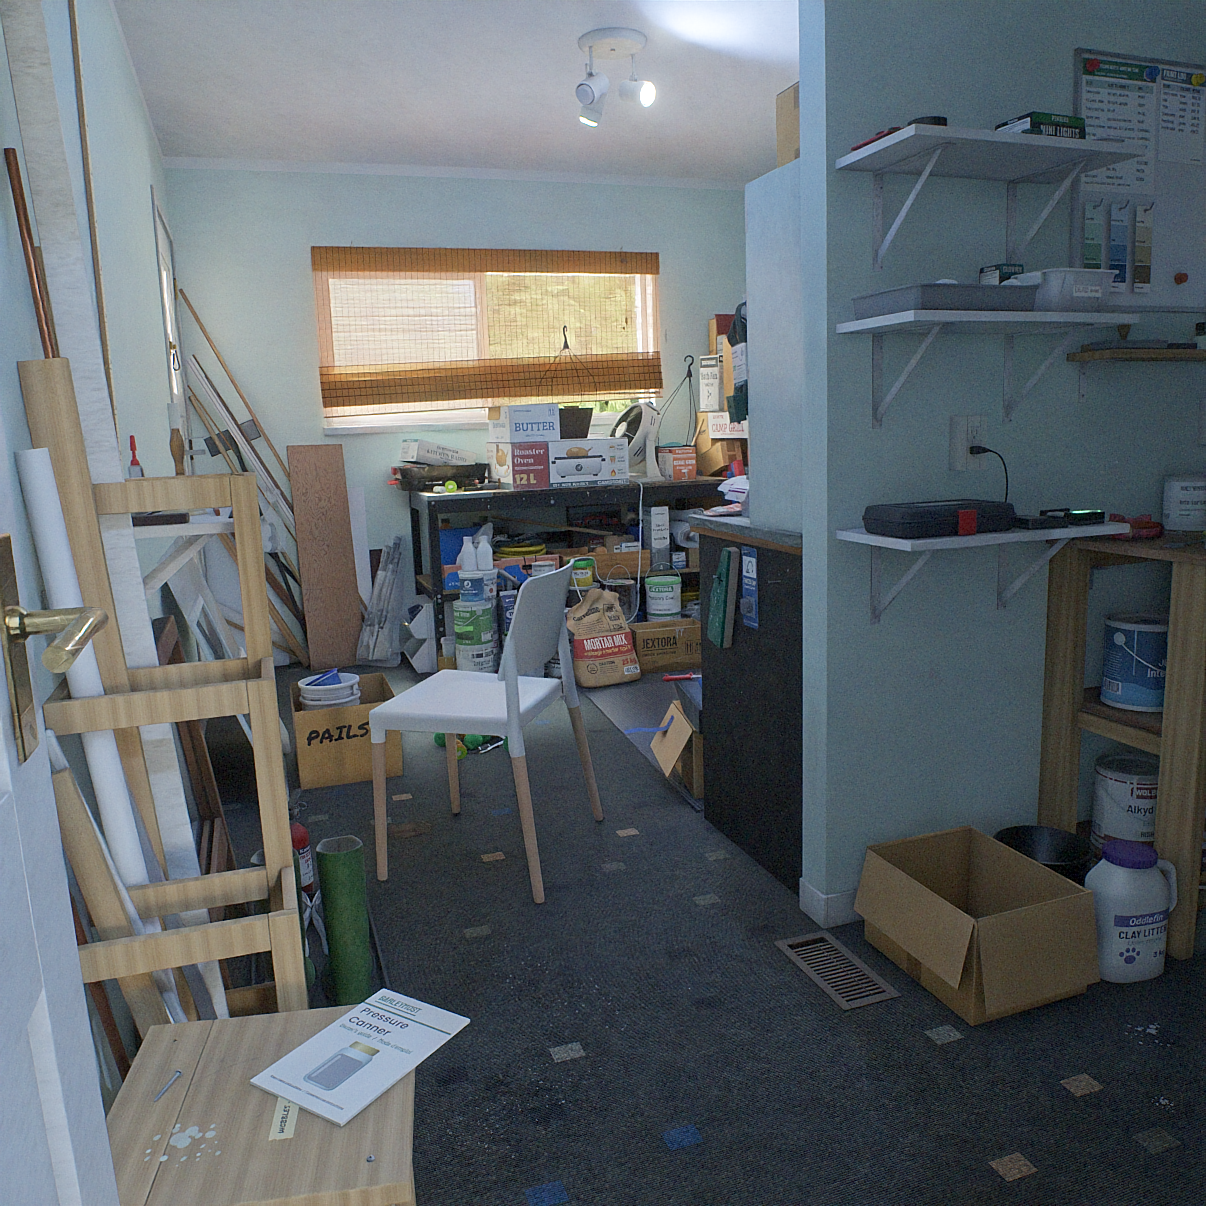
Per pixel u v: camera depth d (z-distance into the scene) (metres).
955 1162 1.503
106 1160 0.767
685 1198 1.457
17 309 1.365
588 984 2.042
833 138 1.953
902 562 2.157
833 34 1.919
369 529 5.073
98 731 1.357
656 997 1.986
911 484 2.134
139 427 2.714
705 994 1.989
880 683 2.186
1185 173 2.242
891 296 1.863
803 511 2.166
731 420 2.442
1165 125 2.203
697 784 3.010
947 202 2.060
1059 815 2.321
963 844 2.227
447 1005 1.982
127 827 1.392
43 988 0.651
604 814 2.939
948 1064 1.738
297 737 3.195
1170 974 1.979
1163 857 2.045
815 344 2.057
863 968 2.054
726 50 3.493
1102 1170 1.469
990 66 2.045
